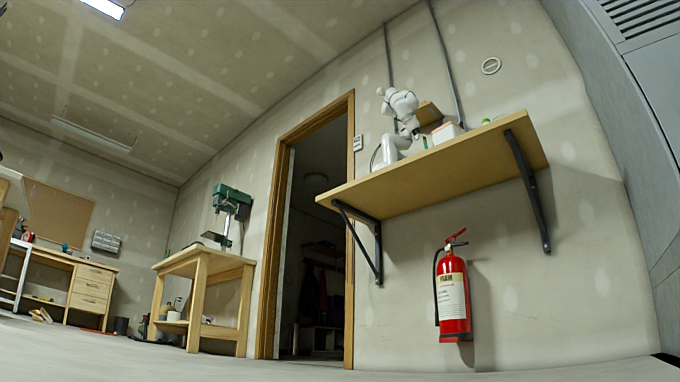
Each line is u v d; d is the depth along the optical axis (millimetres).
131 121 3806
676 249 536
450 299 1328
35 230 3557
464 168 1383
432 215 1721
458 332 1263
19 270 3280
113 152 4467
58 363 567
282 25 2636
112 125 3854
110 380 541
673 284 593
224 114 3772
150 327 3079
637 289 918
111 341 1978
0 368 345
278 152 3160
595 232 1100
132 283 4540
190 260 2637
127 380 588
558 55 1398
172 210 5382
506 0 1728
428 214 1741
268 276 2694
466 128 1694
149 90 3311
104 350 1173
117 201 4658
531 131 1106
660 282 733
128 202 4800
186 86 3300
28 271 3378
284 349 4702
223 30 2655
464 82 1813
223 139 4250
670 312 644
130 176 4917
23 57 2536
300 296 5228
